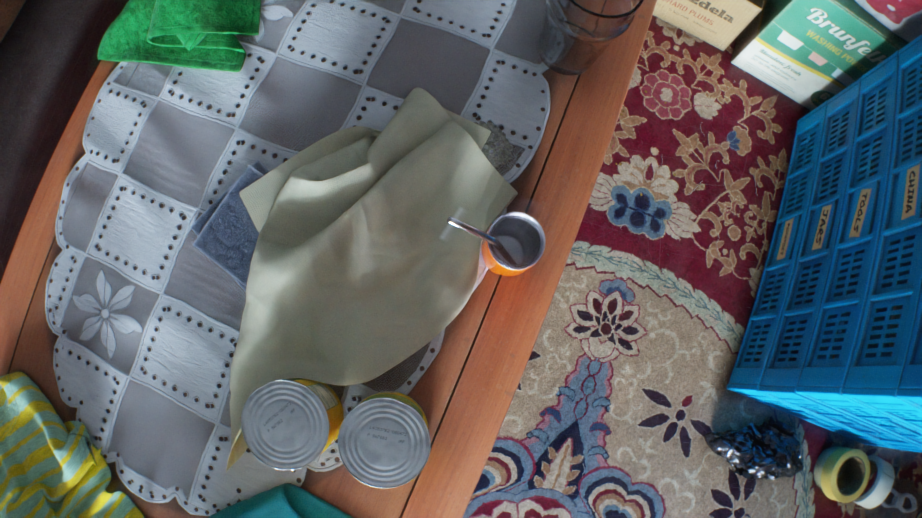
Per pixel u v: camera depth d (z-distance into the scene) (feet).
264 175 2.079
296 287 1.910
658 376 3.736
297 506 1.939
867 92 3.104
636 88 4.003
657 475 3.646
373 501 1.970
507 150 2.122
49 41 2.572
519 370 2.057
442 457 2.002
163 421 1.948
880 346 2.334
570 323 3.755
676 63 4.053
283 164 2.054
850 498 3.398
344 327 1.987
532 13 2.242
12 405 1.912
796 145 3.947
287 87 2.157
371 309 2.022
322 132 2.139
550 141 2.178
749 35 3.820
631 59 2.243
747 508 3.638
